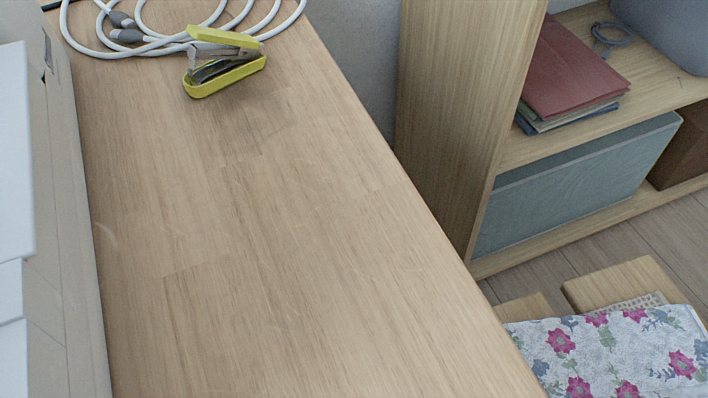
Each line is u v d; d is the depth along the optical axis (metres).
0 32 0.299
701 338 0.554
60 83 0.360
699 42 0.816
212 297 0.295
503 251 1.074
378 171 0.350
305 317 0.286
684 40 0.840
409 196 0.336
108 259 0.312
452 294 0.292
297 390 0.262
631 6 0.914
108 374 0.256
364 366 0.269
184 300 0.294
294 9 0.470
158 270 0.307
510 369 0.266
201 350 0.276
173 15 0.469
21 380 0.179
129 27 0.447
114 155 0.365
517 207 0.953
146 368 0.271
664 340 0.553
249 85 0.407
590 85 0.774
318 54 0.429
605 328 0.562
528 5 0.535
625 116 0.801
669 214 1.212
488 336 0.277
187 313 0.289
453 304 0.289
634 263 0.628
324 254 0.311
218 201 0.337
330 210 0.331
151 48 0.425
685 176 1.148
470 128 0.744
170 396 0.262
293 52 0.432
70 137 0.337
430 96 0.837
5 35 0.301
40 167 0.263
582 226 1.107
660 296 0.594
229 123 0.382
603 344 0.549
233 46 0.397
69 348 0.221
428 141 0.908
